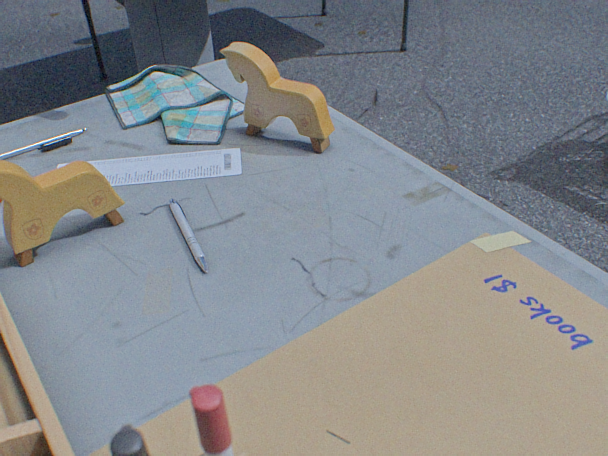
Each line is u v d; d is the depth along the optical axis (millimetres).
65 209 667
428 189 753
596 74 2651
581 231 1839
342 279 635
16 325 602
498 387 523
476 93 2557
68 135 882
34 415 505
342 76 2734
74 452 491
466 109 2453
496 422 497
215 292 627
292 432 497
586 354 547
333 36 3099
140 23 1275
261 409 515
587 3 3321
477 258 651
